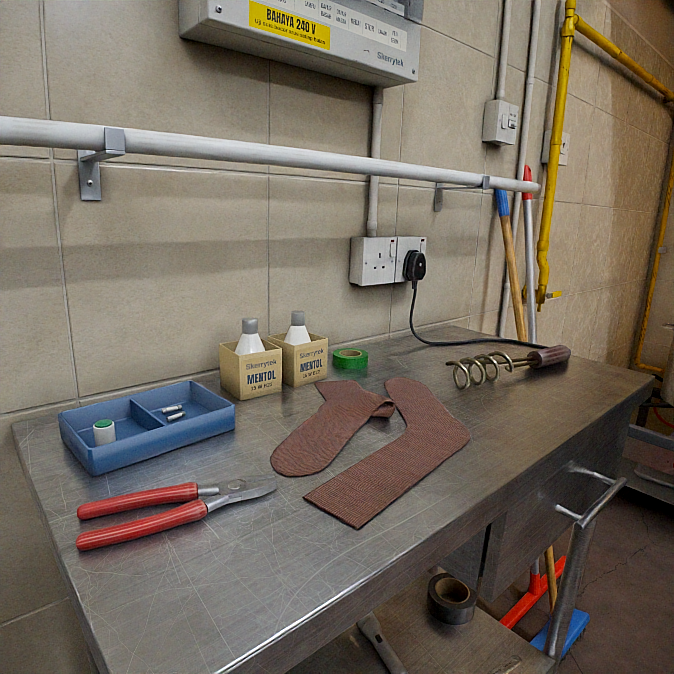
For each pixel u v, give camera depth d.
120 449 0.463
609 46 1.289
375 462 0.495
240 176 0.686
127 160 0.579
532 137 1.196
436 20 0.877
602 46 1.276
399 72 0.732
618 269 1.846
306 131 0.743
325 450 0.516
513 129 1.064
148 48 0.563
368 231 0.865
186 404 0.621
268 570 0.344
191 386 0.627
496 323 1.276
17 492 0.576
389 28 0.698
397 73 0.730
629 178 1.724
